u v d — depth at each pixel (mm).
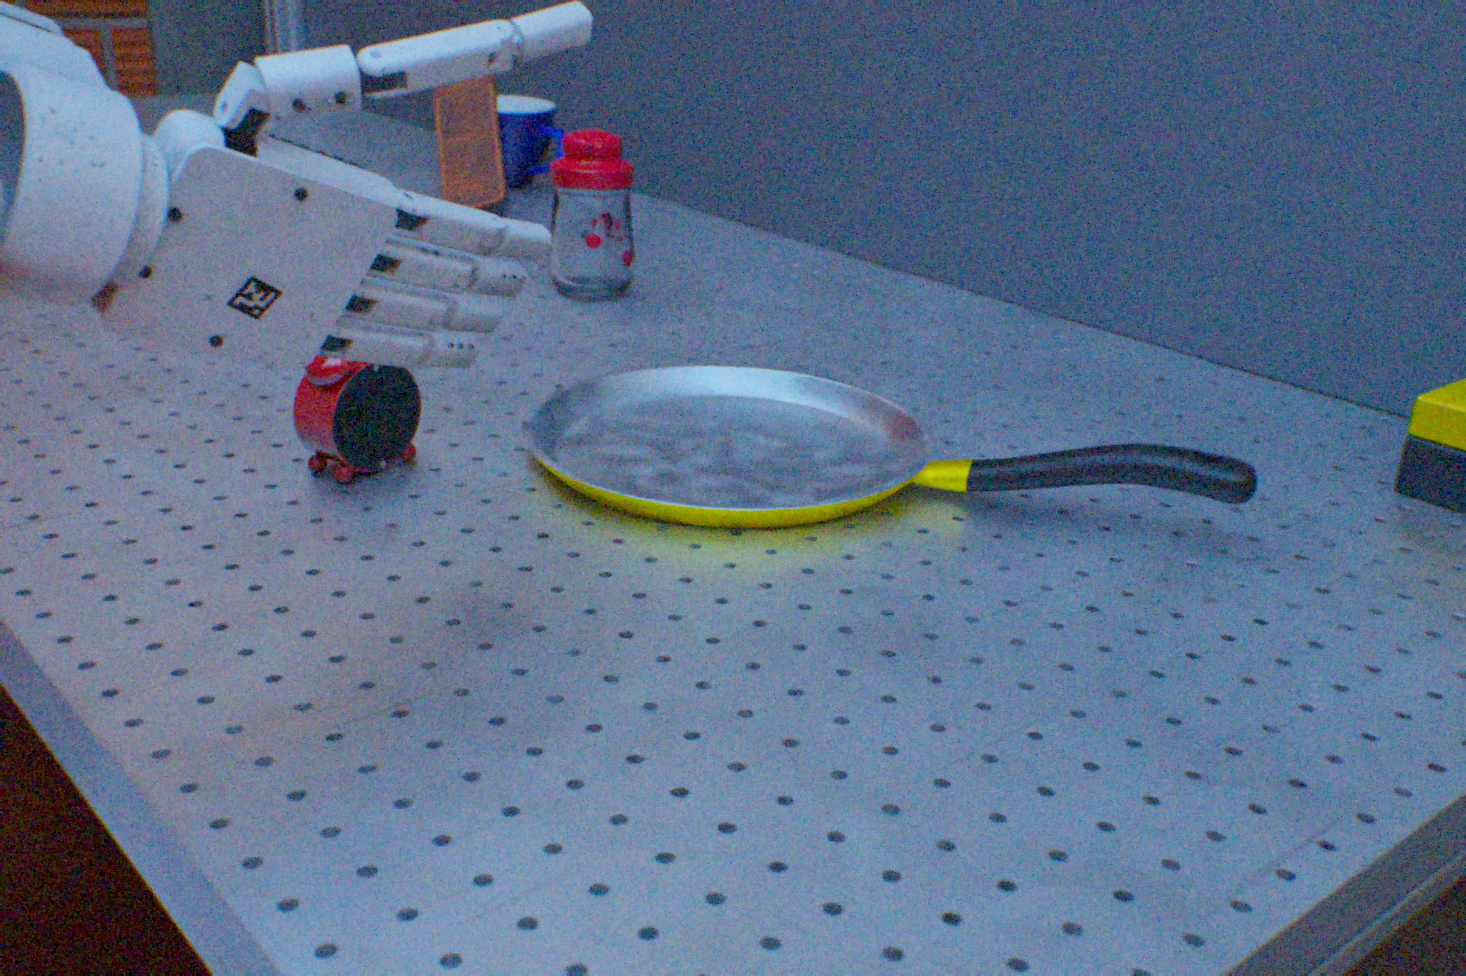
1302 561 689
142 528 667
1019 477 716
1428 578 678
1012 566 670
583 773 500
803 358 952
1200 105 950
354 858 452
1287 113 906
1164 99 969
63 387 837
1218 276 966
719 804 486
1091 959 424
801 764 511
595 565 651
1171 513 736
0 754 1802
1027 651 595
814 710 545
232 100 475
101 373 862
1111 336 1031
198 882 449
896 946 425
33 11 1901
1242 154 935
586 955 416
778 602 625
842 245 1230
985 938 430
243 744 508
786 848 466
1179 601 644
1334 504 761
